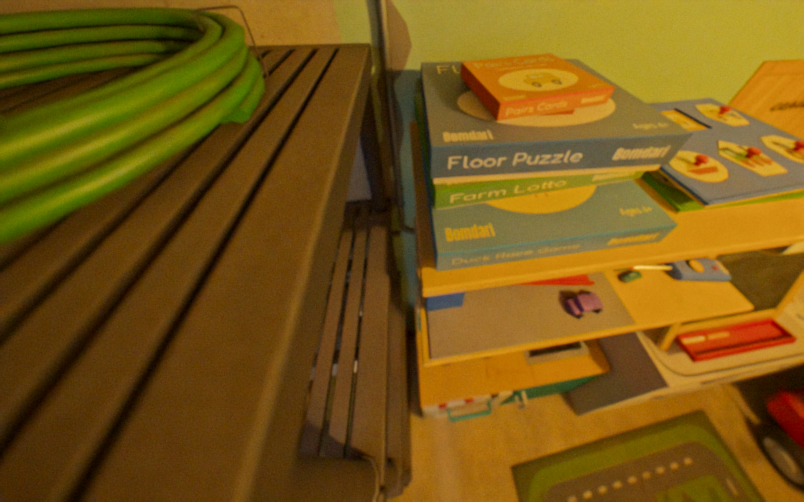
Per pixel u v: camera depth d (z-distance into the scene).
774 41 0.524
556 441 1.078
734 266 0.660
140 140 0.156
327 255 0.148
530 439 1.082
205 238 0.133
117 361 0.093
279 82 0.287
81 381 0.089
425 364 0.433
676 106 0.479
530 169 0.248
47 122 0.114
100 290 0.112
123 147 0.138
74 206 0.126
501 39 0.444
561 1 0.419
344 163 0.199
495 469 1.018
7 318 0.105
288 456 0.093
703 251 0.283
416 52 0.438
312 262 0.126
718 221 0.313
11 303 0.108
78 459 0.075
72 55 0.267
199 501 0.070
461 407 1.123
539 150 0.234
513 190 0.269
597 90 0.260
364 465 0.262
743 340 0.739
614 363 0.894
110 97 0.131
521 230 0.251
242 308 0.107
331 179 0.169
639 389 0.798
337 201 0.174
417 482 0.991
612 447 1.064
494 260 0.252
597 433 1.098
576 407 1.128
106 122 0.128
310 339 0.118
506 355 0.930
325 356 0.398
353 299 0.463
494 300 0.508
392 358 0.706
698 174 0.331
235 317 0.104
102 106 0.127
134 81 0.149
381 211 0.610
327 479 0.152
